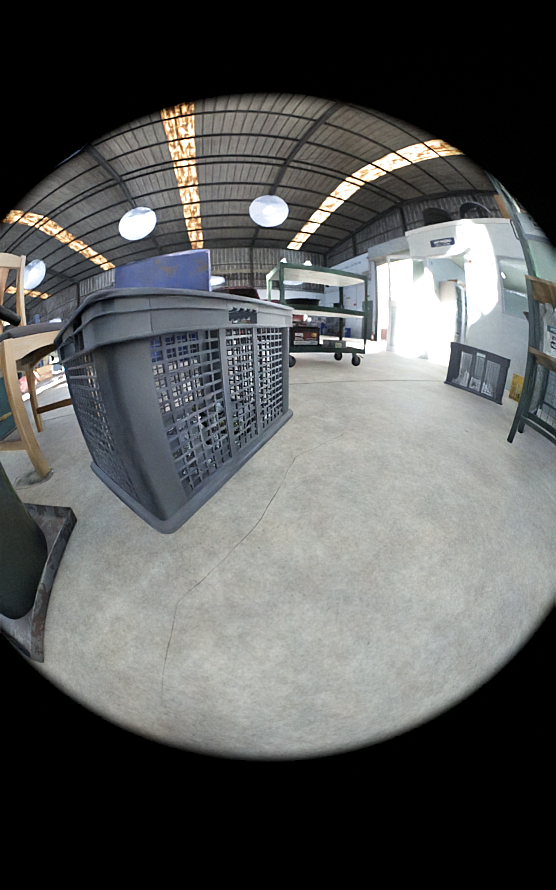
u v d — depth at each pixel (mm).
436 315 2989
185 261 1016
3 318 118
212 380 362
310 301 1395
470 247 1170
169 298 224
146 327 209
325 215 6160
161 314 222
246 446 514
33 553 140
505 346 1369
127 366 210
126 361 207
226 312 333
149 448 264
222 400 400
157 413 268
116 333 176
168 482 304
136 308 186
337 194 4343
